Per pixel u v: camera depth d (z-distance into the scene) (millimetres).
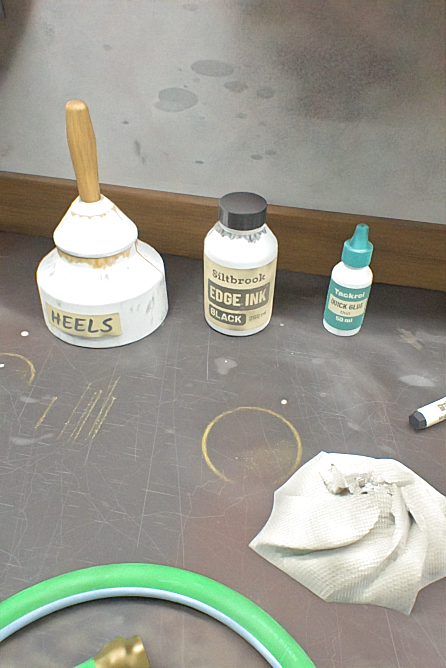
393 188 523
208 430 412
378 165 512
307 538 318
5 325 501
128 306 461
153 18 472
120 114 532
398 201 530
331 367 470
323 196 543
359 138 500
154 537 345
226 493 371
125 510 359
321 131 503
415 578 307
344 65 465
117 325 465
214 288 471
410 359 481
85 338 472
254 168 539
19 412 421
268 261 454
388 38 445
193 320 515
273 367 468
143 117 529
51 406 427
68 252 446
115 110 531
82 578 306
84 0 474
